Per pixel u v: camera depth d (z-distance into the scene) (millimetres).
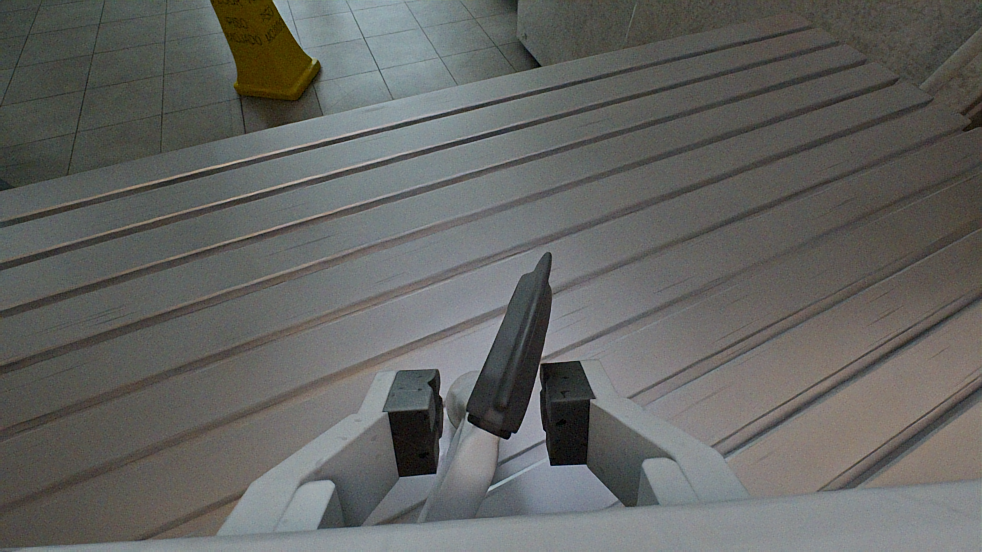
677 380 258
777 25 510
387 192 320
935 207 339
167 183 322
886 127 399
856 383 249
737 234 312
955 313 293
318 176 328
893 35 580
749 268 301
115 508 196
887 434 233
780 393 244
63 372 231
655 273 289
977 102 544
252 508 54
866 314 277
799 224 321
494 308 267
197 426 219
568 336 258
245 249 284
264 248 286
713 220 319
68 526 191
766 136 382
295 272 280
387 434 76
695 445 63
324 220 311
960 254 312
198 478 205
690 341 260
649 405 237
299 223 303
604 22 1392
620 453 72
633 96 415
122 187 311
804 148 387
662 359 253
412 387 83
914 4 548
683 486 56
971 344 268
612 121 384
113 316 252
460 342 253
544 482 211
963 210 339
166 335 247
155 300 259
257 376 235
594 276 296
